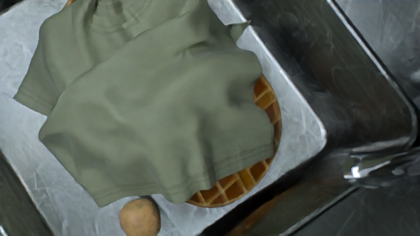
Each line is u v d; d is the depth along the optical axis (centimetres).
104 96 66.1
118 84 66.5
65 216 73.0
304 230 54.5
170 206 73.6
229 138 67.7
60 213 73.1
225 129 67.2
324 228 54.6
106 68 67.0
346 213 54.9
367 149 63.4
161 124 63.2
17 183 73.0
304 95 76.2
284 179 74.1
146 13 69.2
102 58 68.8
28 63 76.5
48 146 73.9
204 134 65.5
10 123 75.0
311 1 61.4
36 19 77.6
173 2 69.3
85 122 68.0
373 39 58.1
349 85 64.6
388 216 55.0
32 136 74.7
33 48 76.8
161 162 63.7
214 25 72.0
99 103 66.4
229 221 71.1
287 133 75.7
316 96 73.5
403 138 57.6
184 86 63.7
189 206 73.7
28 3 77.9
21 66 76.4
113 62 67.1
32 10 77.8
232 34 77.5
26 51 76.7
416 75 57.5
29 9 77.8
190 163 65.0
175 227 73.1
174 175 64.1
